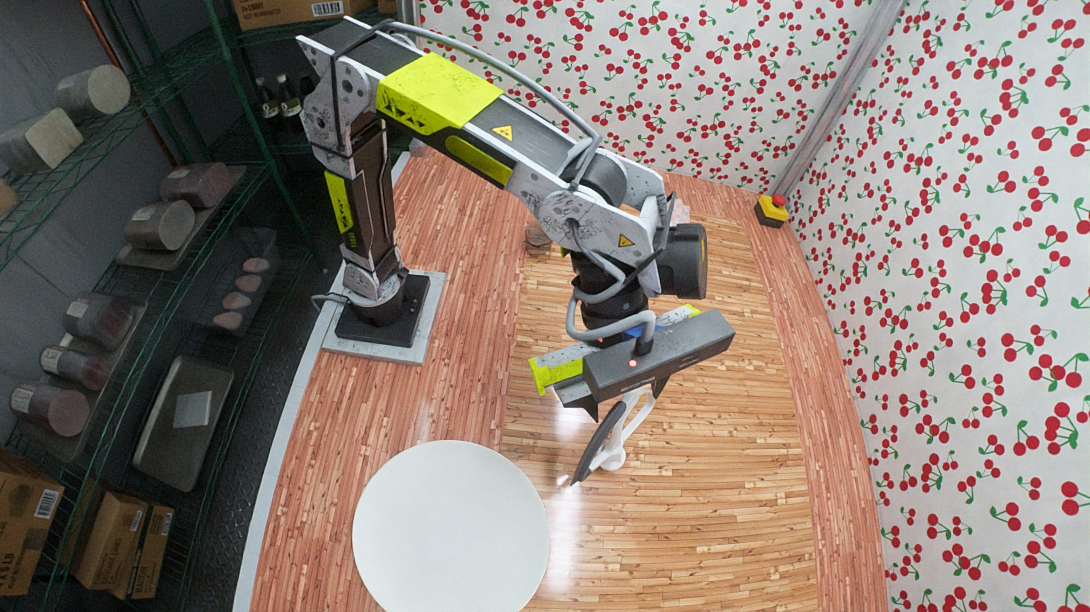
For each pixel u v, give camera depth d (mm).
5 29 288
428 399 571
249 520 959
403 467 491
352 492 477
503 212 815
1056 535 188
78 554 475
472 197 834
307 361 583
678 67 722
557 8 641
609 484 523
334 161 322
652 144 909
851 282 680
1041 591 181
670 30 652
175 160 960
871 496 519
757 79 705
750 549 473
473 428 554
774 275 801
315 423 525
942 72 391
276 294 1457
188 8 788
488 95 263
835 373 666
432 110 233
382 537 438
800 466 551
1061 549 177
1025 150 270
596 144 265
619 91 795
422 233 760
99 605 602
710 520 499
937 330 447
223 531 916
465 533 461
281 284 1488
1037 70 226
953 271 418
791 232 905
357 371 582
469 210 810
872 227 617
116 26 539
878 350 585
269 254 1575
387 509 460
